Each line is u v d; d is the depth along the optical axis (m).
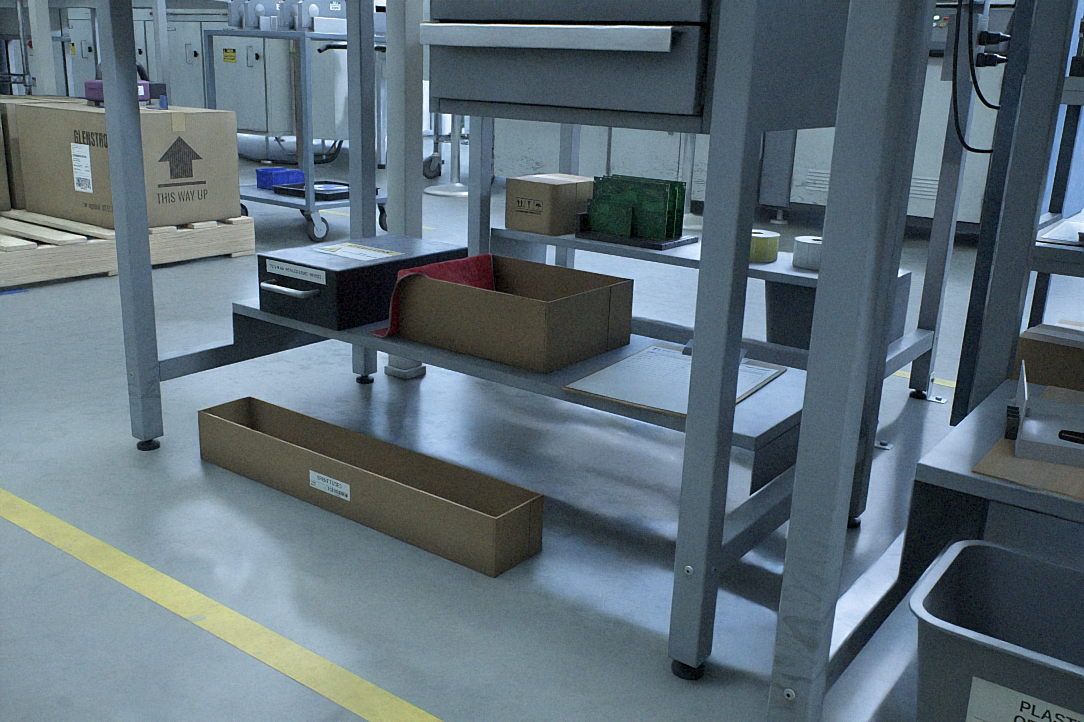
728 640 1.265
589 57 1.089
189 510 1.563
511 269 1.803
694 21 1.010
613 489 1.703
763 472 1.322
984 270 1.603
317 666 1.176
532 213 2.378
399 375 2.247
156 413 1.783
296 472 1.608
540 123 5.435
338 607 1.305
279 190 3.992
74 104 3.456
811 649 0.900
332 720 1.083
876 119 0.771
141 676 1.146
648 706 1.128
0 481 1.640
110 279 3.096
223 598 1.316
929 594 0.893
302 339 2.026
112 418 1.938
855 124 0.781
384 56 6.187
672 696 1.148
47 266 2.968
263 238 3.882
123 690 1.119
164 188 3.258
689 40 1.017
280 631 1.246
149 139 3.180
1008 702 0.827
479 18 1.165
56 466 1.707
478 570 1.409
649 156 5.028
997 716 0.836
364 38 1.999
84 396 2.053
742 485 1.741
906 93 1.404
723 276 1.041
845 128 0.786
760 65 0.991
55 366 2.237
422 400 2.110
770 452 1.328
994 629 0.992
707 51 1.053
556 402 2.131
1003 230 1.329
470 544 1.408
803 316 2.305
